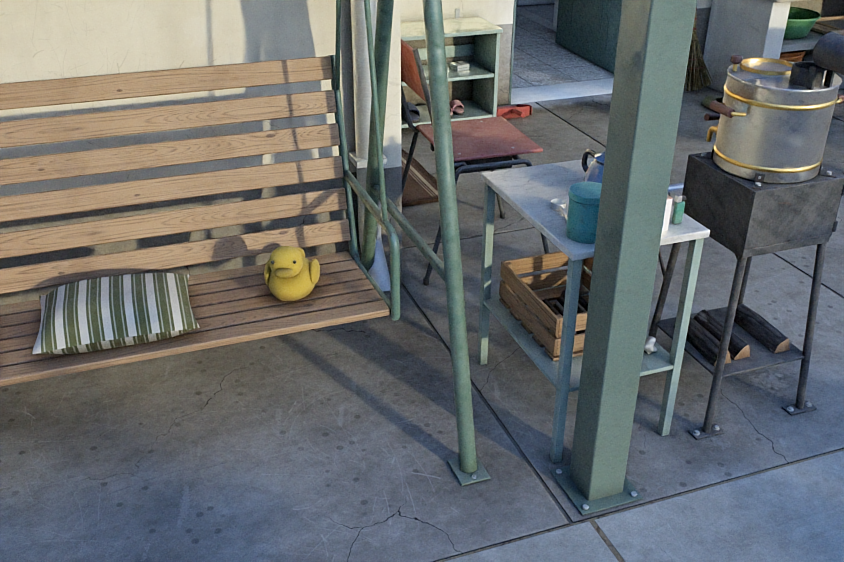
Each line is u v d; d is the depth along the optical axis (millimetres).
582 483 2166
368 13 1954
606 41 5540
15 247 2131
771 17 4714
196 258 2282
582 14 5774
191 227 2261
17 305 2191
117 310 1968
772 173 2115
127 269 2229
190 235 2755
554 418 2229
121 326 1956
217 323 2090
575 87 5258
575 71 5585
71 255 2651
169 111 2185
